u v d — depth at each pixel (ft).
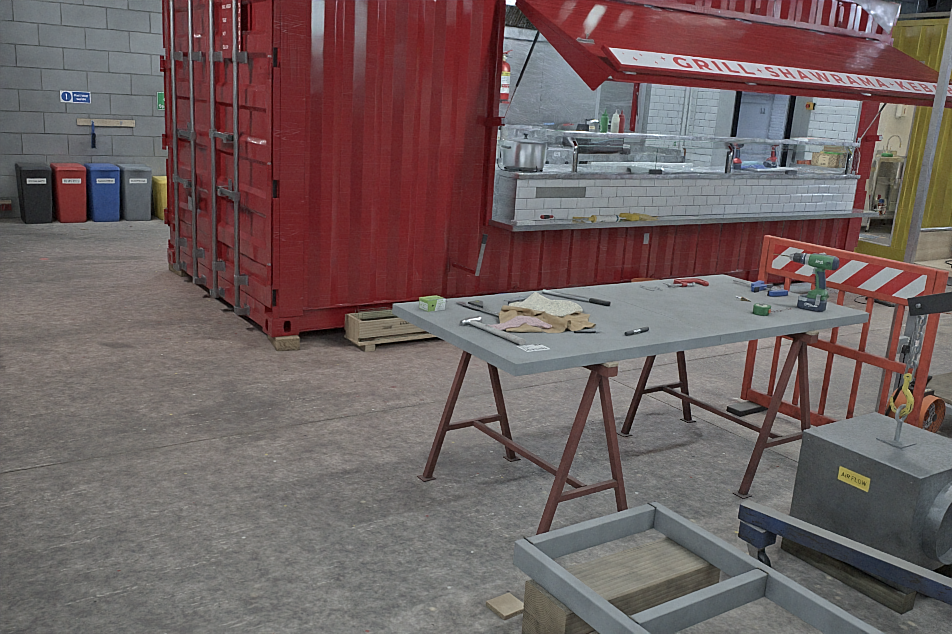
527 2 18.053
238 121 17.945
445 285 19.956
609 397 10.482
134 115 32.102
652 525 9.996
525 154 20.194
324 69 17.031
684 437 14.611
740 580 8.544
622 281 22.945
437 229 19.373
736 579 8.558
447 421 12.352
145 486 11.644
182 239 22.486
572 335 10.656
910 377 10.187
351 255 18.451
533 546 8.927
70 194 30.300
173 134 21.779
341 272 18.455
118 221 31.447
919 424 14.585
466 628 9.034
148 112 32.344
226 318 19.908
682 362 14.856
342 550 10.379
